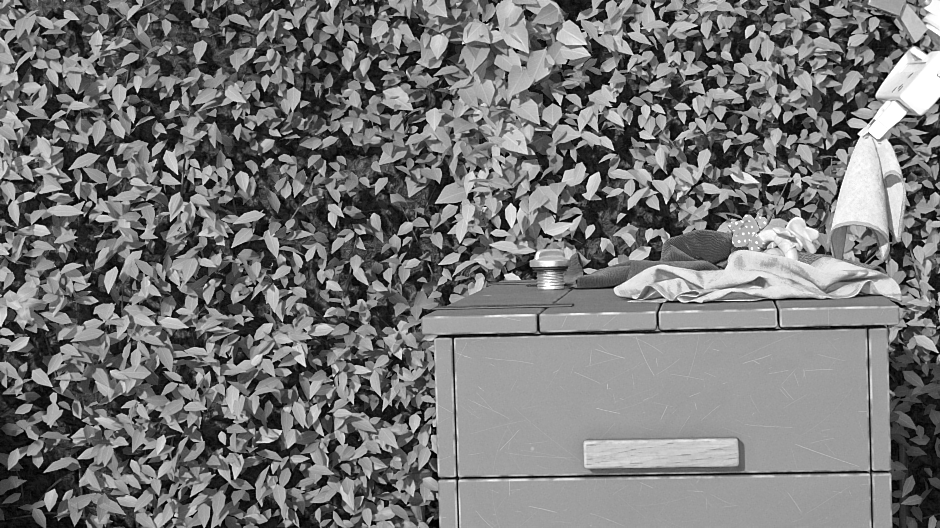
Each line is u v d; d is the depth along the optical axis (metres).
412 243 3.658
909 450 3.496
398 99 3.509
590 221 3.546
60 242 3.436
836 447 2.312
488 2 3.474
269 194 3.531
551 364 2.341
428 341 3.532
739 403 2.321
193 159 3.505
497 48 3.464
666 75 3.589
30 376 3.537
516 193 3.452
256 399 3.461
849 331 2.306
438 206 3.641
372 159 3.609
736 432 2.323
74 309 3.519
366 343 3.514
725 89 3.472
